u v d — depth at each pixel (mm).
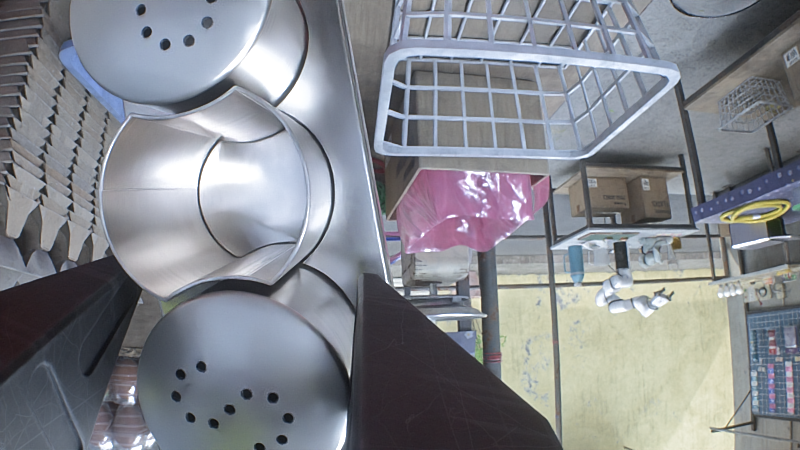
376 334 81
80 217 402
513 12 444
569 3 425
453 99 549
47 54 328
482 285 1279
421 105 542
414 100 550
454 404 63
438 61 526
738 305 3763
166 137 107
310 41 119
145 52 81
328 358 87
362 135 121
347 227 123
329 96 120
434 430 58
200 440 87
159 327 87
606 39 347
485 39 488
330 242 123
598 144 484
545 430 59
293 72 116
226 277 89
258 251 127
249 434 86
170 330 87
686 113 2004
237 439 87
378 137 469
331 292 117
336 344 93
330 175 122
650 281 3793
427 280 828
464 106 520
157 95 83
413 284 879
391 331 82
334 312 106
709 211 1831
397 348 77
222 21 81
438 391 66
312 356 87
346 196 122
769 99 1758
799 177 1342
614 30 351
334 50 119
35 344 61
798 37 1370
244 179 140
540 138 555
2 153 291
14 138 300
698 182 1929
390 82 367
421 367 72
